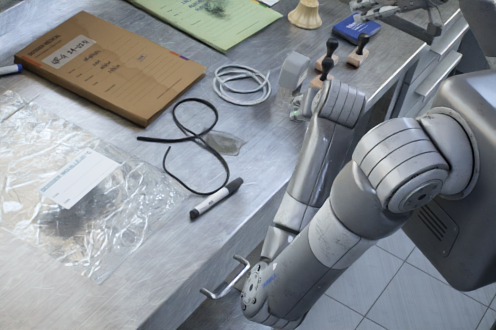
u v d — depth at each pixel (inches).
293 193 55.29
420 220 51.17
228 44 80.23
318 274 50.51
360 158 46.32
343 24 86.38
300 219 54.83
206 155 68.77
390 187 44.83
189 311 63.75
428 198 46.42
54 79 71.63
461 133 46.44
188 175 66.66
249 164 68.94
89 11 80.87
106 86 71.56
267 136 71.97
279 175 68.63
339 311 107.70
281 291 52.18
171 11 82.67
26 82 71.34
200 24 81.91
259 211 65.65
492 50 67.97
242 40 81.89
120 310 55.87
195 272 59.63
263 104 75.12
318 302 108.17
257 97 75.71
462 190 47.52
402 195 44.98
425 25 90.79
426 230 50.88
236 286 96.71
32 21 78.00
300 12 85.47
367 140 45.93
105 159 63.97
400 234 120.17
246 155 69.68
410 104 100.25
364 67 82.47
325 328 105.25
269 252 54.77
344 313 107.61
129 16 81.46
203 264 60.30
